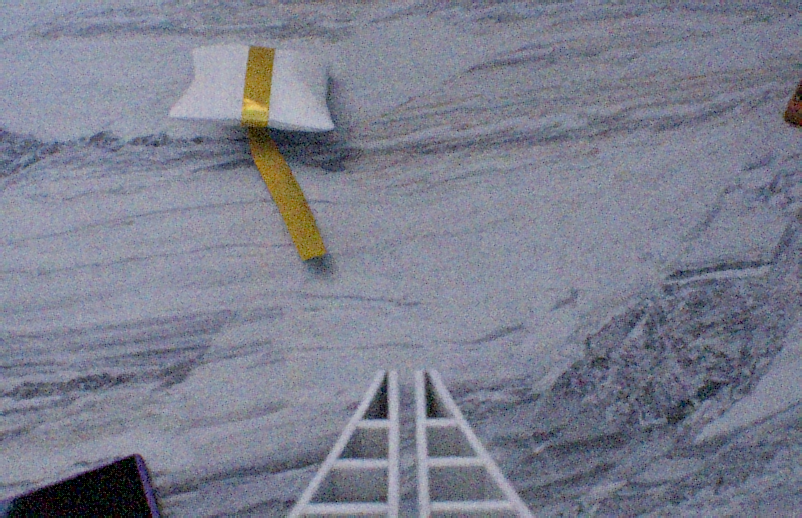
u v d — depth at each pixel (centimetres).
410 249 49.7
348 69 59.0
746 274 48.5
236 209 51.6
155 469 41.8
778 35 61.2
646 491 40.9
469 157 54.0
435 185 52.6
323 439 42.7
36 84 58.5
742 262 49.0
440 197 52.1
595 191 52.3
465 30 61.5
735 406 43.5
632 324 46.6
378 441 16.3
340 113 56.4
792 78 58.5
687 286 48.0
